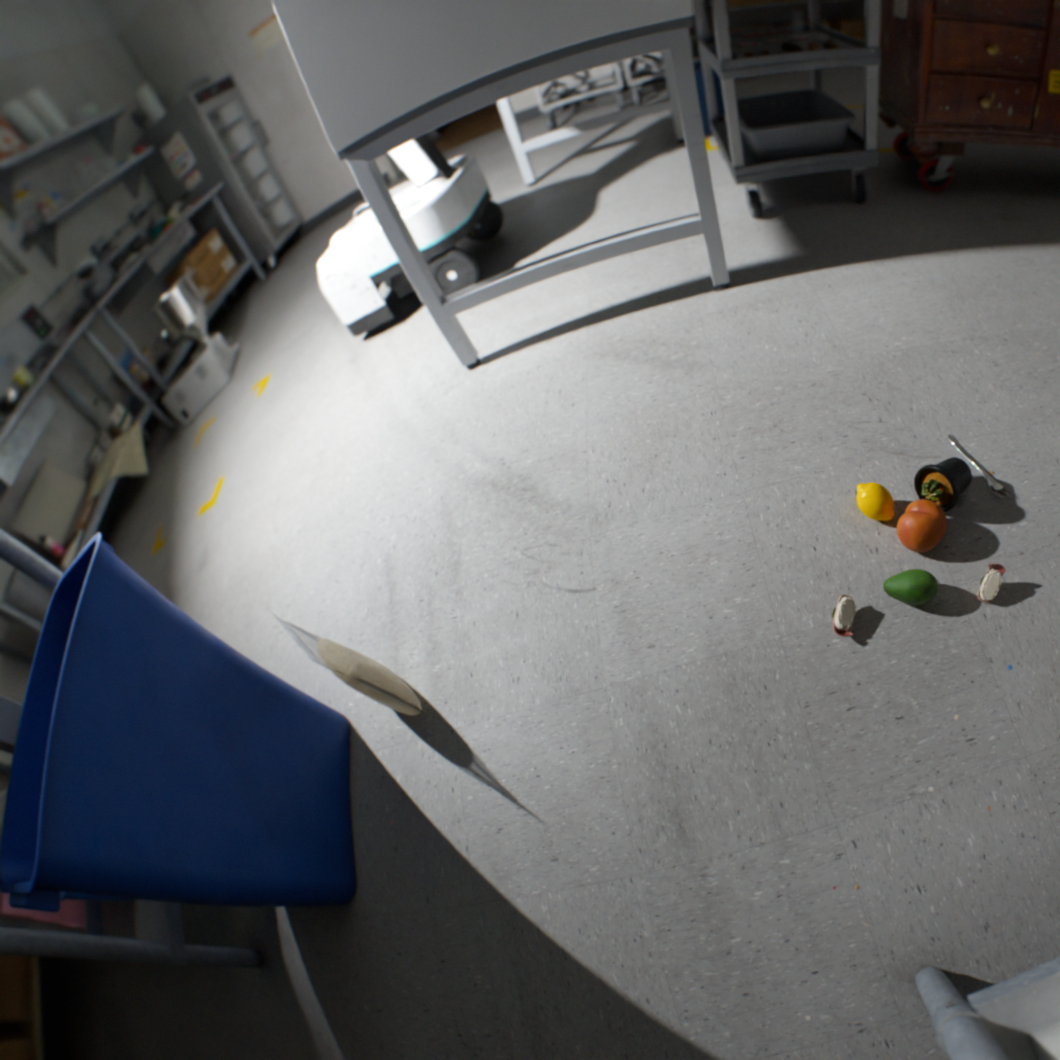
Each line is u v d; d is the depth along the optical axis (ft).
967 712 2.694
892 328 3.996
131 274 2.398
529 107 7.982
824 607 2.942
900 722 2.672
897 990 2.110
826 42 3.631
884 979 2.133
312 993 1.745
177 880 0.888
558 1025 1.947
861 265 4.428
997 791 2.519
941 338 3.950
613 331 4.046
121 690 0.845
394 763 2.471
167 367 3.990
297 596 2.941
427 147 3.356
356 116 1.656
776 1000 2.081
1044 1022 1.349
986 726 2.662
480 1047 1.829
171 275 3.796
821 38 4.008
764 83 7.987
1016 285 4.344
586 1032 1.947
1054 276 4.455
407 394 3.856
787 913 2.265
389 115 1.803
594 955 2.126
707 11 7.348
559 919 2.190
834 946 2.201
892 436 3.479
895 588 2.850
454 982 1.973
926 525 2.902
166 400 3.625
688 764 2.564
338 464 3.520
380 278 3.824
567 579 3.008
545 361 3.912
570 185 5.757
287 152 5.258
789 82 7.961
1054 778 2.542
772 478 3.321
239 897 1.243
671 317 4.100
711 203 3.506
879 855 2.390
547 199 5.590
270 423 3.917
